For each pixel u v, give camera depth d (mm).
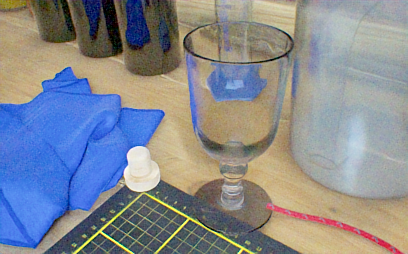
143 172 358
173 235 326
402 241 312
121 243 323
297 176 373
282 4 525
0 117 441
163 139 426
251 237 320
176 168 391
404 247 308
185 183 375
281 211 335
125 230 333
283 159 391
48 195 331
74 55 587
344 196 351
